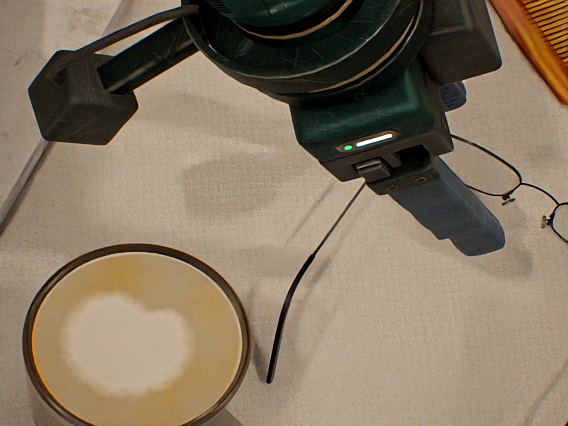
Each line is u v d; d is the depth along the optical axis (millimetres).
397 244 690
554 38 735
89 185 680
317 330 671
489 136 715
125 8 707
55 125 476
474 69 491
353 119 464
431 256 690
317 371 664
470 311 683
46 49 683
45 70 482
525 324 685
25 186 675
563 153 717
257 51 451
